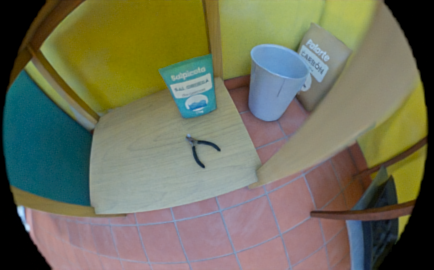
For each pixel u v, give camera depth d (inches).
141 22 12.13
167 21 13.51
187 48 18.45
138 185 13.53
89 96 17.44
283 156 6.82
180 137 16.08
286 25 17.48
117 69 16.50
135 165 14.73
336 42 12.66
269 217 17.19
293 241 14.39
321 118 3.48
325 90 19.13
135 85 20.74
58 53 7.67
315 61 17.77
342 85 2.28
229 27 16.89
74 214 7.73
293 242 14.30
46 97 10.23
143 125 17.42
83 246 12.65
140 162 14.89
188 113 15.85
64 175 12.84
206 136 15.88
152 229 17.19
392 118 7.86
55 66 8.67
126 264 12.89
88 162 21.09
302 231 14.94
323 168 19.47
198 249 15.53
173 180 13.70
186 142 15.71
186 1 11.70
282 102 19.30
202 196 12.75
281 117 25.29
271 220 16.90
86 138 22.18
